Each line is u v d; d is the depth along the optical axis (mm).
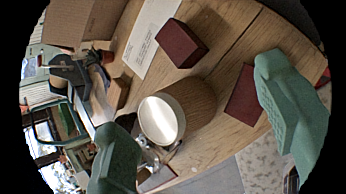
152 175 405
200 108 207
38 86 1925
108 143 73
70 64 498
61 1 172
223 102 243
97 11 282
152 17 289
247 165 405
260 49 190
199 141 286
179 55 215
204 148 283
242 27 198
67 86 517
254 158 388
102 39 365
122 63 379
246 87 170
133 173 71
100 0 263
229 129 245
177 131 170
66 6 190
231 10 200
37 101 2091
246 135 228
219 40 225
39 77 1839
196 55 221
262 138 366
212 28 227
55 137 2183
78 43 272
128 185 61
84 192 1774
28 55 1313
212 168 1249
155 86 324
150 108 191
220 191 1241
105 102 477
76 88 465
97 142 74
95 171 62
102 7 283
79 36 261
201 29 238
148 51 314
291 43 158
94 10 273
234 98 182
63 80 472
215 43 230
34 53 1432
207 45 239
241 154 413
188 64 236
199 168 300
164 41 225
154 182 408
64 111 2287
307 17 120
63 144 584
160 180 386
